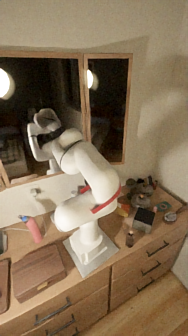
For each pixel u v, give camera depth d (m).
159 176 1.220
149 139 1.078
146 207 0.915
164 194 1.076
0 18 0.498
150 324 1.053
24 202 0.853
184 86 0.867
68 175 0.905
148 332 1.017
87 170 0.397
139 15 0.685
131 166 1.120
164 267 1.158
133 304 1.152
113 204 0.420
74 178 0.935
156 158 1.203
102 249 0.728
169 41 0.809
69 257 0.713
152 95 0.918
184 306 1.132
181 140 0.968
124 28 0.682
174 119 0.976
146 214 0.832
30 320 0.611
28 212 0.895
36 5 0.522
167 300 1.168
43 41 0.576
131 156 1.072
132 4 0.652
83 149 0.445
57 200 0.952
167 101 0.990
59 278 0.615
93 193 0.410
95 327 1.047
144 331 1.022
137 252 0.783
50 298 0.582
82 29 0.614
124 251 0.733
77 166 0.450
